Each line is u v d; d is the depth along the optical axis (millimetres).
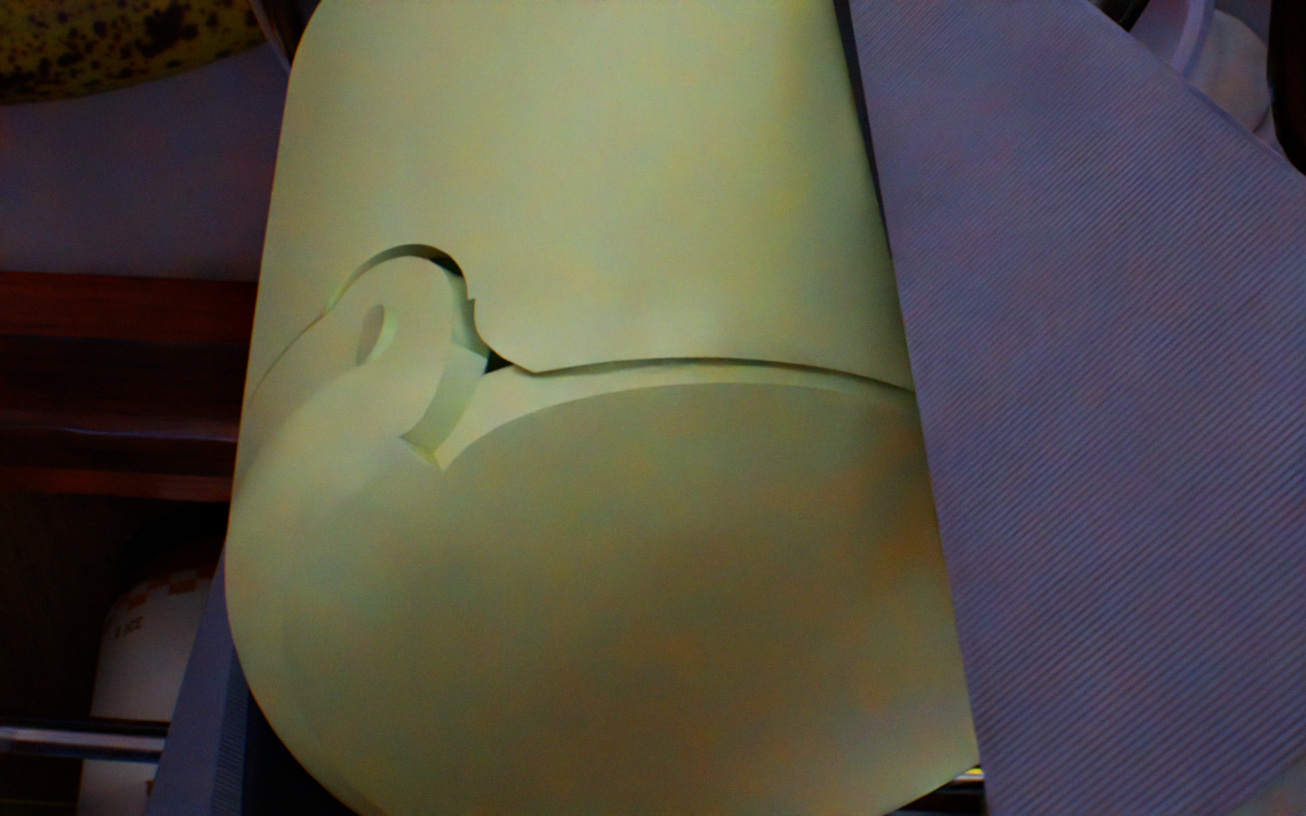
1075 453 80
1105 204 87
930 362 90
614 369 105
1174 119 86
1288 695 65
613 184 109
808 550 112
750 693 118
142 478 419
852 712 121
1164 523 74
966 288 91
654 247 107
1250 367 75
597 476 107
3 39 346
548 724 118
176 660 451
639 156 111
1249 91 388
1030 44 98
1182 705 68
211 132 416
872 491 111
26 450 406
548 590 111
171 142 417
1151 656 71
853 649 117
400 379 106
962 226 94
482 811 124
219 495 425
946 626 118
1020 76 97
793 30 118
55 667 526
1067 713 72
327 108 122
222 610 138
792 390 107
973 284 91
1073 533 77
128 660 456
